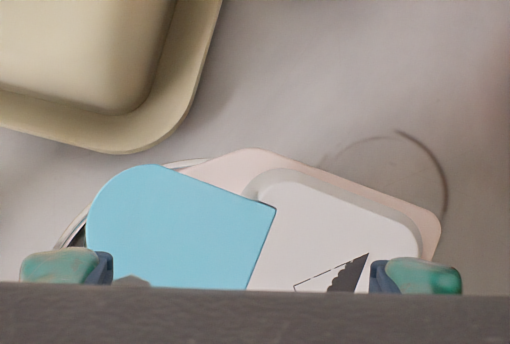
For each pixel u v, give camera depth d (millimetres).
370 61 456
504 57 454
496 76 453
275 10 462
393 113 452
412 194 446
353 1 461
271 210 295
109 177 454
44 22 402
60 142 457
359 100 454
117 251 291
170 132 440
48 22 402
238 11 463
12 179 456
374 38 458
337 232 296
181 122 441
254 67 459
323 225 296
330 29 460
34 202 454
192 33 450
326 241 295
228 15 463
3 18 404
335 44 458
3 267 449
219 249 293
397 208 325
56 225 451
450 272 151
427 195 446
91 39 402
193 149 454
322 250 295
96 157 455
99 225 291
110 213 292
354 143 451
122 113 448
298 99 455
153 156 454
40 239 451
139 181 294
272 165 329
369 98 454
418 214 324
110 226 292
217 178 329
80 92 421
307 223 295
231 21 463
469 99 452
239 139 454
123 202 293
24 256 450
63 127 444
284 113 454
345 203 297
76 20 402
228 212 294
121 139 441
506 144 447
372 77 455
